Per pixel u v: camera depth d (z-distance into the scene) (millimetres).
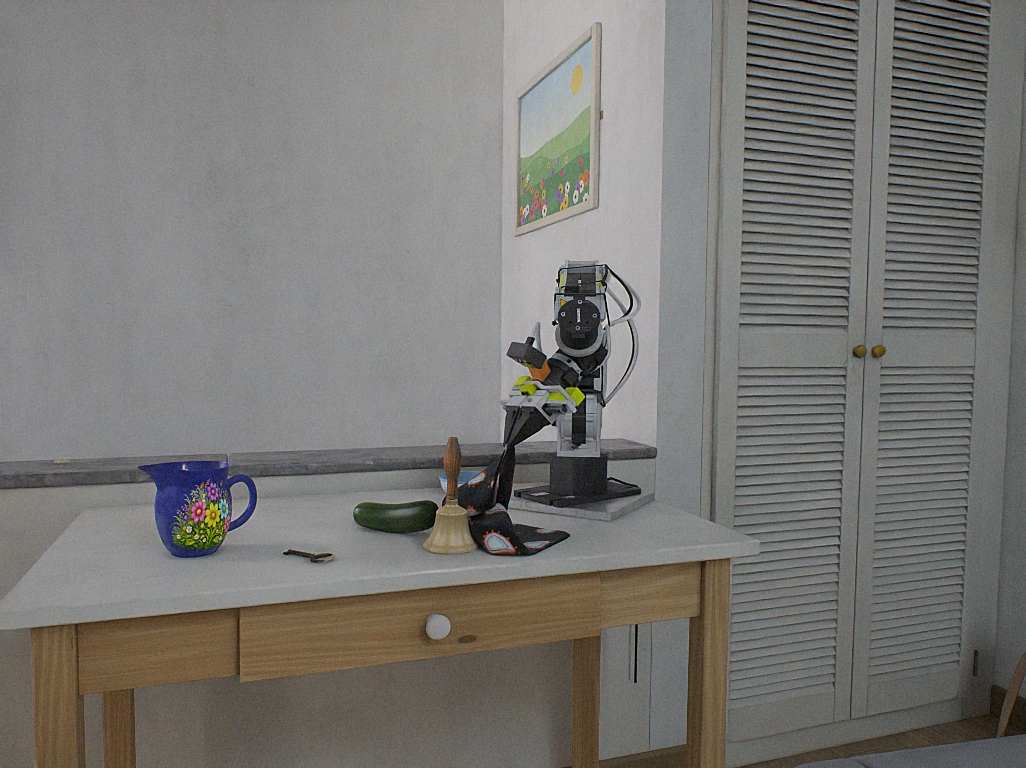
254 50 2427
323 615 972
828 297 1862
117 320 2347
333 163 2529
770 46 1900
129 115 2322
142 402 2385
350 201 2555
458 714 1623
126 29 2305
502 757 1663
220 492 1045
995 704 2133
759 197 1770
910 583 2004
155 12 2328
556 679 1694
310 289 2530
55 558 1028
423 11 2595
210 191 2411
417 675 1587
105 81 2296
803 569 1885
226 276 2442
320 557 1036
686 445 1766
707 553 1127
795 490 1852
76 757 893
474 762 1642
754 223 1779
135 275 2356
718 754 1193
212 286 2431
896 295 1921
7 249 2240
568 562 1053
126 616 873
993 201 2004
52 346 2294
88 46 2275
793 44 1779
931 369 1979
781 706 1879
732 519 1796
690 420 1766
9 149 2225
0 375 2254
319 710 1525
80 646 897
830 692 1928
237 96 2419
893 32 1862
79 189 2291
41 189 2258
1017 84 2035
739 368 1788
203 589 908
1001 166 2034
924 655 2028
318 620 970
